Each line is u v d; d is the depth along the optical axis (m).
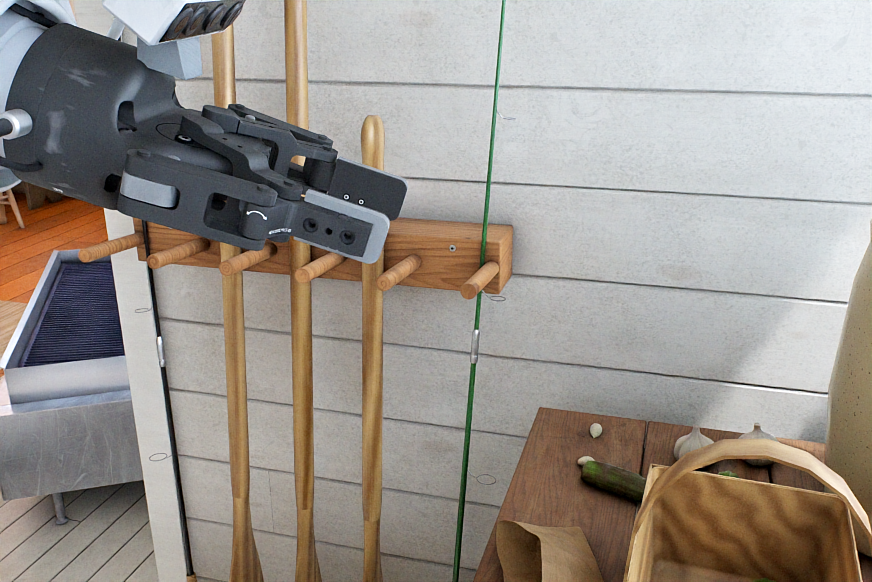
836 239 1.134
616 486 1.032
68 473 2.280
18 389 2.229
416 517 1.488
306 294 1.253
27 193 5.577
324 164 0.420
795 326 1.188
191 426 1.565
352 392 1.438
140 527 2.312
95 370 2.269
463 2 1.170
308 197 0.354
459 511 1.300
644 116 1.152
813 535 0.855
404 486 1.473
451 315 1.336
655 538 0.908
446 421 1.404
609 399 1.307
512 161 1.225
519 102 1.194
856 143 1.088
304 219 0.350
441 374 1.377
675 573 0.901
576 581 0.833
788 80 1.087
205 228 0.334
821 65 1.070
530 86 1.184
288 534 1.586
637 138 1.164
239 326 1.299
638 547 0.785
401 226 1.251
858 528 0.921
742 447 0.644
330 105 1.276
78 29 0.374
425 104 1.234
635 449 1.146
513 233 1.261
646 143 1.163
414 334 1.367
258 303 1.432
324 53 1.252
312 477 1.333
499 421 1.376
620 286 1.242
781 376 1.218
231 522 1.617
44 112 0.351
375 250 0.360
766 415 1.244
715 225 1.173
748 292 1.191
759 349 1.214
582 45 1.144
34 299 2.688
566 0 1.131
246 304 1.440
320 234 0.352
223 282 1.283
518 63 1.176
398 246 1.220
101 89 0.353
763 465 1.097
